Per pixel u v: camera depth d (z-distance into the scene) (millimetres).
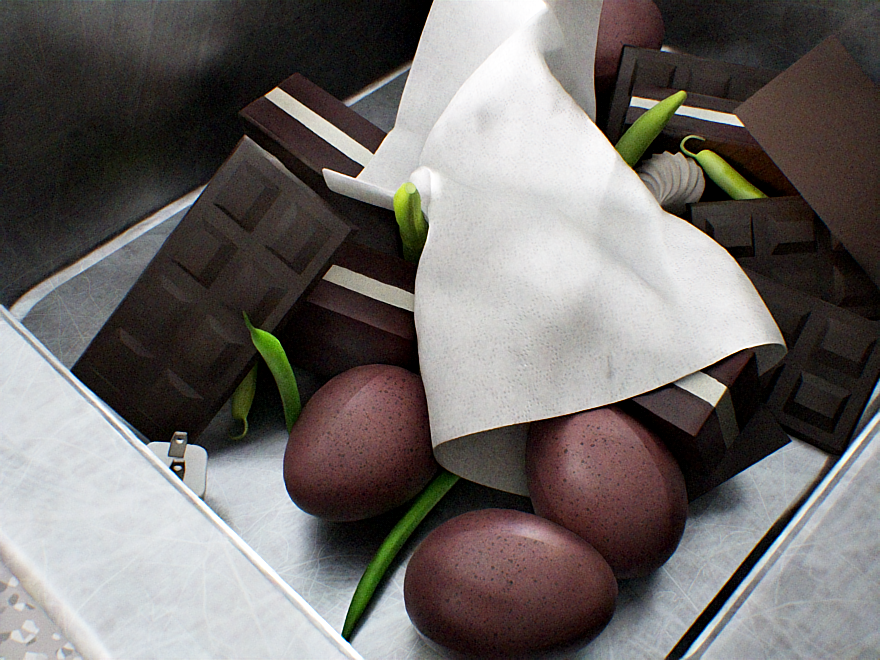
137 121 491
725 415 384
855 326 444
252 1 507
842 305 476
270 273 413
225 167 412
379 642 379
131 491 225
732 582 395
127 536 217
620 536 359
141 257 510
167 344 422
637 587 394
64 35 439
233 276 415
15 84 433
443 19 518
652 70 549
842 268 476
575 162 457
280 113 503
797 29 561
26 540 215
